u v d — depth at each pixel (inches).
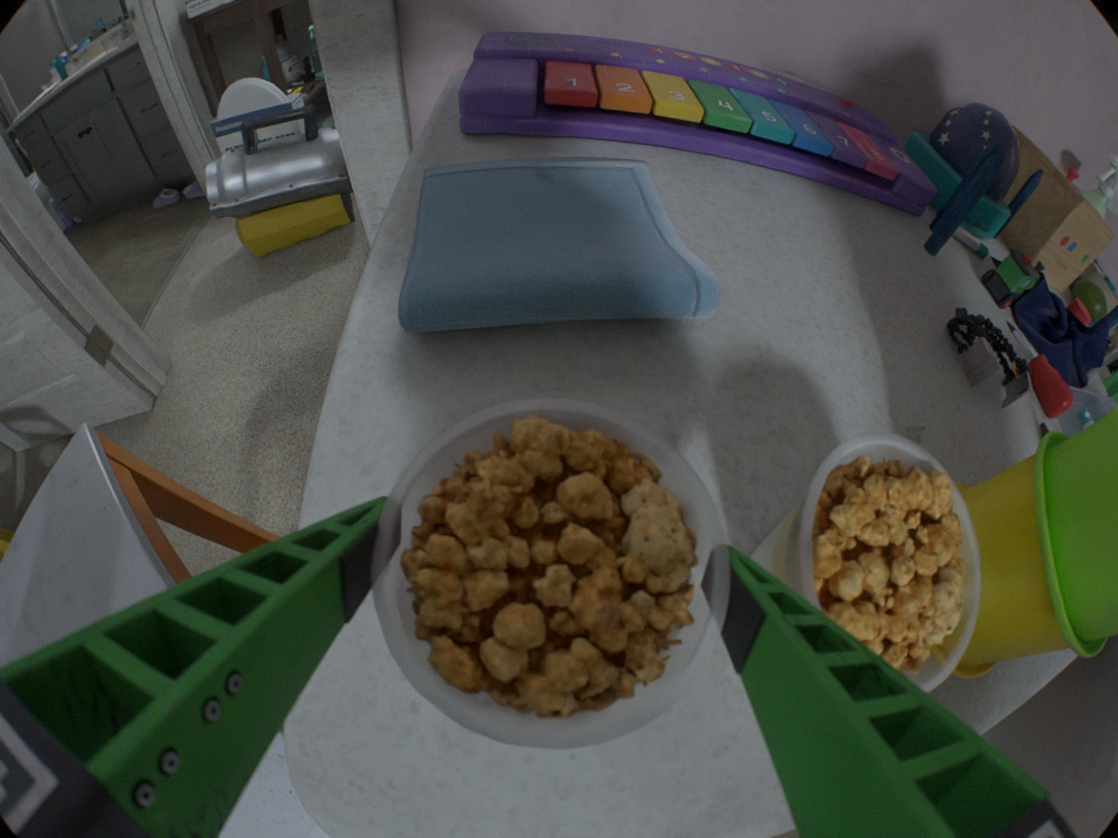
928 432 7.35
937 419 7.53
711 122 9.97
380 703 4.73
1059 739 11.77
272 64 39.22
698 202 9.82
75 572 6.56
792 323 8.21
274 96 41.18
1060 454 3.62
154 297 43.46
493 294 6.63
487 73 9.70
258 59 47.83
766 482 6.57
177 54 29.64
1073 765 9.02
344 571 2.75
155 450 34.29
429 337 7.31
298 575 2.32
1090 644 2.65
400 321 6.68
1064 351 8.69
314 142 38.92
